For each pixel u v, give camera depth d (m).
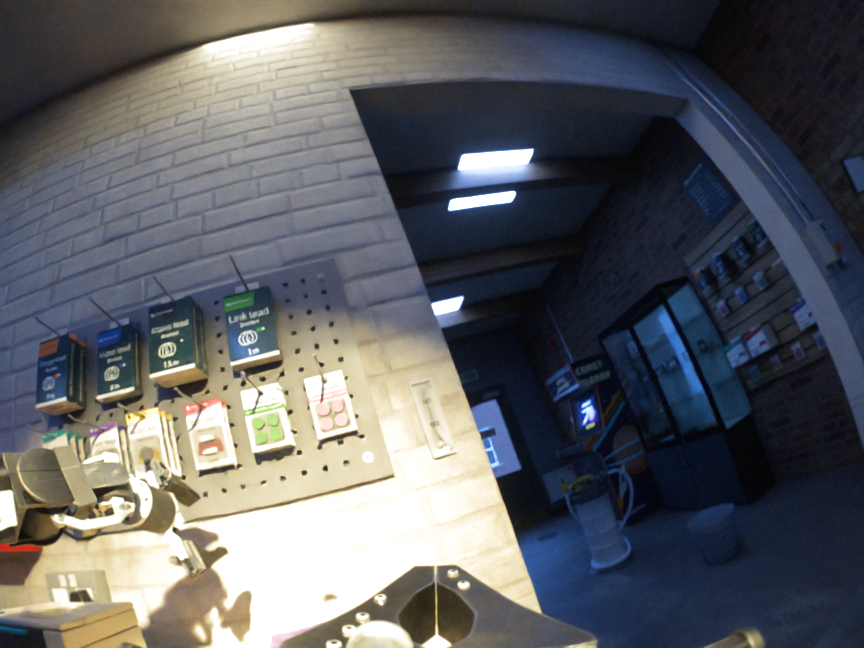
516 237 3.726
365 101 1.194
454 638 0.117
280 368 0.706
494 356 5.896
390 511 0.631
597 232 3.699
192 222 0.846
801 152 1.448
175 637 0.479
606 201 3.428
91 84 1.143
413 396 0.714
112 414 0.638
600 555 2.316
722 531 1.527
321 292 0.780
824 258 1.082
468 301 4.801
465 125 2.257
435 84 1.203
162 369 0.607
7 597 0.410
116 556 0.525
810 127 1.320
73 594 0.418
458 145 2.407
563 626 0.086
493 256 3.765
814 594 0.751
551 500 5.012
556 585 2.380
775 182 1.279
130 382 0.621
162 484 0.419
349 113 1.060
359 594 0.565
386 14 1.440
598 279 3.890
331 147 0.987
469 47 1.333
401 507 0.636
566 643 0.076
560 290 4.659
